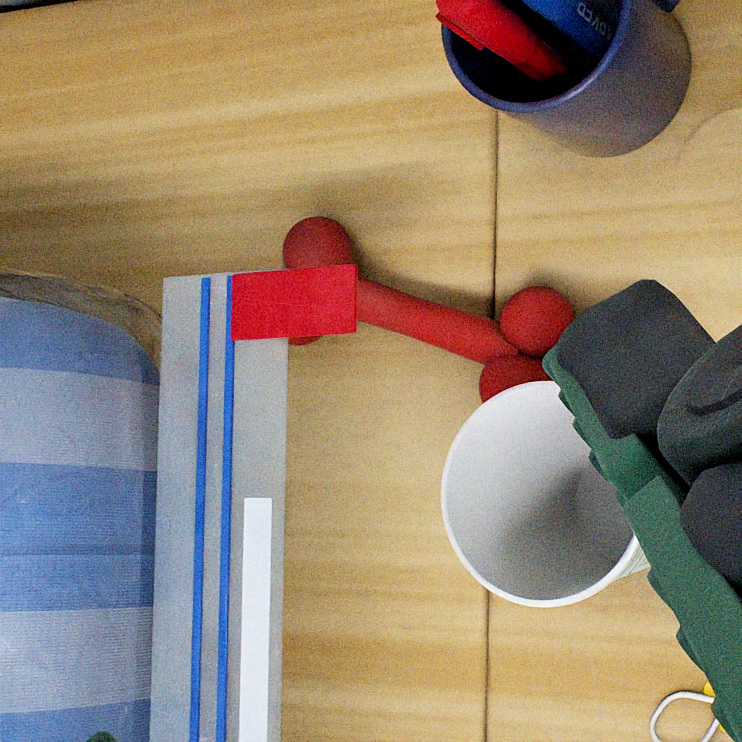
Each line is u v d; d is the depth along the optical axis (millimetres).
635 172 656
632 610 635
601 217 660
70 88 796
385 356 698
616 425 112
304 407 714
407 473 687
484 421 559
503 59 645
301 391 715
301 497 709
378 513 691
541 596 543
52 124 798
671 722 623
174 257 755
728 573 84
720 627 81
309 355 716
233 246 741
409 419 689
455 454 557
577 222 665
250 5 752
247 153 743
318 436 709
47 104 801
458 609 669
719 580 85
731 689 75
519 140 681
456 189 692
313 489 707
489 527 577
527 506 607
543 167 675
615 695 634
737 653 77
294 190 729
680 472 103
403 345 695
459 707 663
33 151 802
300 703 697
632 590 636
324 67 730
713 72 646
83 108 790
